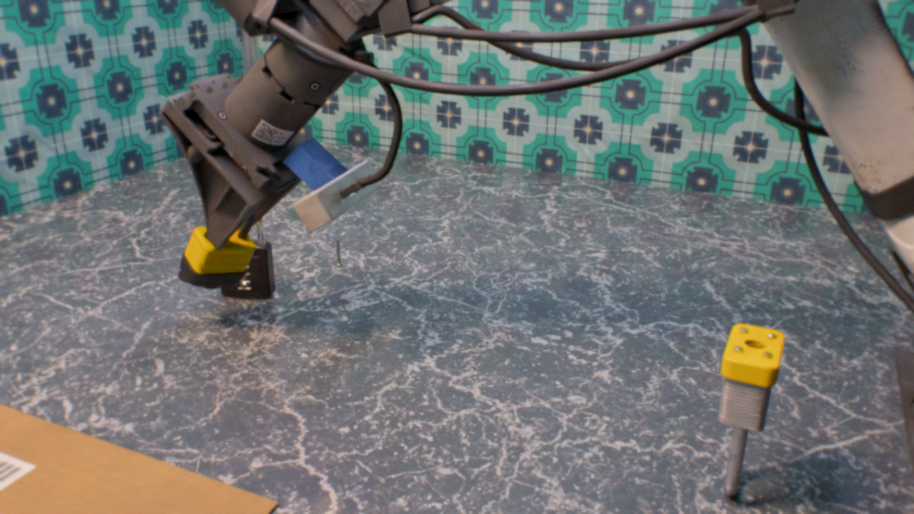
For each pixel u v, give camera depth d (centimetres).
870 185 48.0
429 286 76.9
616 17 103.9
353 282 77.5
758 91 50.0
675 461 51.4
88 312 70.6
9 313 70.2
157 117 114.2
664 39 102.3
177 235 89.1
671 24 44.5
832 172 99.4
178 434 53.5
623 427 54.9
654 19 101.9
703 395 58.9
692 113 104.1
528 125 114.5
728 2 97.5
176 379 60.1
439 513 46.4
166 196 102.5
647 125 107.2
